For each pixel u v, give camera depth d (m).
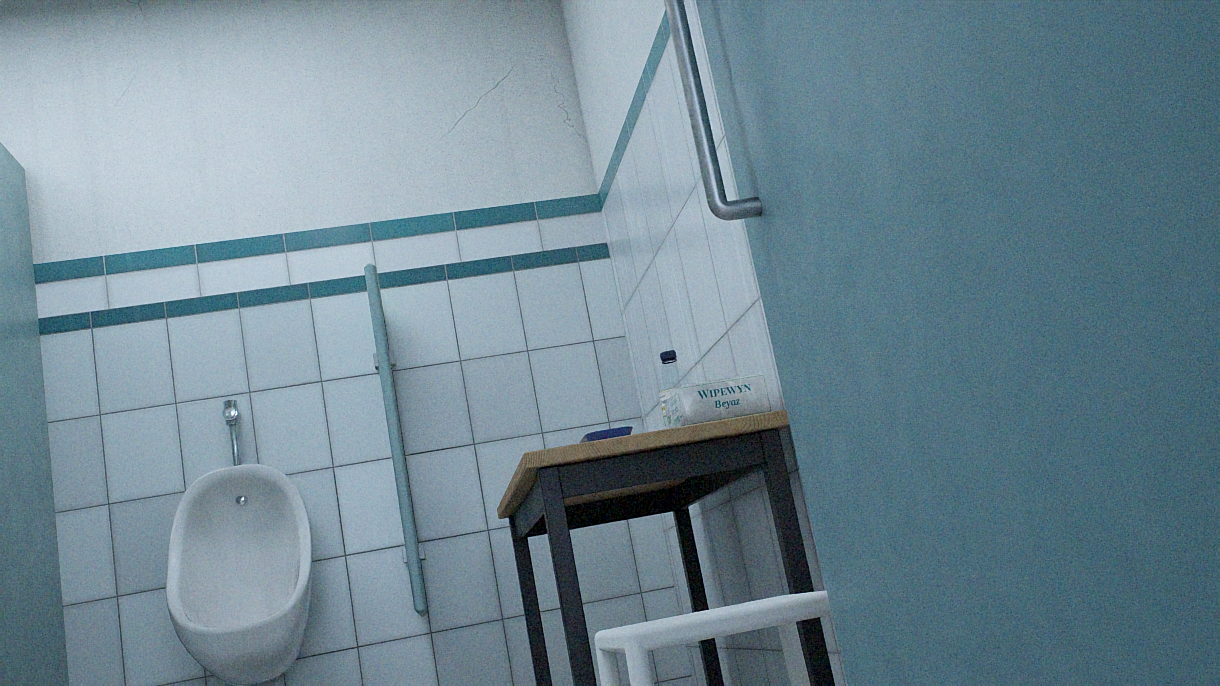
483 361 3.442
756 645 2.602
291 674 3.168
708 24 1.386
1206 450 0.602
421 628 3.241
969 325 0.840
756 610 1.521
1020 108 0.726
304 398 3.345
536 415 3.426
